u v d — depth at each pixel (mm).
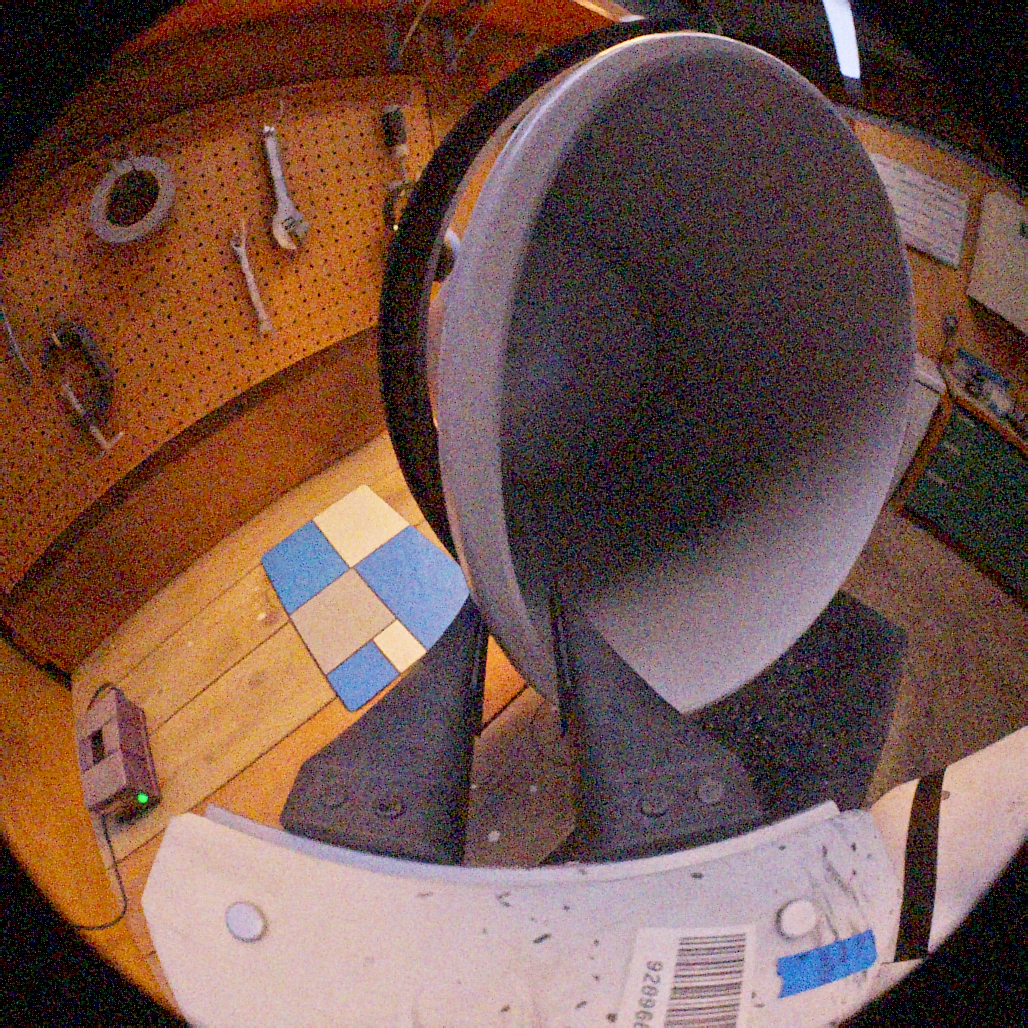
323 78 284
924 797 100
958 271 833
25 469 233
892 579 1290
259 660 419
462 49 343
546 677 98
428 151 473
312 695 388
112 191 168
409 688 70
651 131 101
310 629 450
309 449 651
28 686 245
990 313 774
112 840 186
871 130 713
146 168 179
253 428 549
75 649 368
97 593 398
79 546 354
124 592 444
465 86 432
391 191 453
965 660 876
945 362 1188
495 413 65
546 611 151
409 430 141
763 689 1112
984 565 1102
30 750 173
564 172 135
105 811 189
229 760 319
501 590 80
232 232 349
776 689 1100
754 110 72
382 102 362
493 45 387
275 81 242
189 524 519
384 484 641
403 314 113
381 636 440
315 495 641
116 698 293
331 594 487
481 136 76
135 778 236
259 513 623
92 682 360
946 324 1058
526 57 441
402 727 60
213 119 218
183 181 251
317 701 383
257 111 253
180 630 448
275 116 277
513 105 67
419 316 111
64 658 346
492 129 72
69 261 182
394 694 68
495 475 70
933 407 1113
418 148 458
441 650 82
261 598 490
